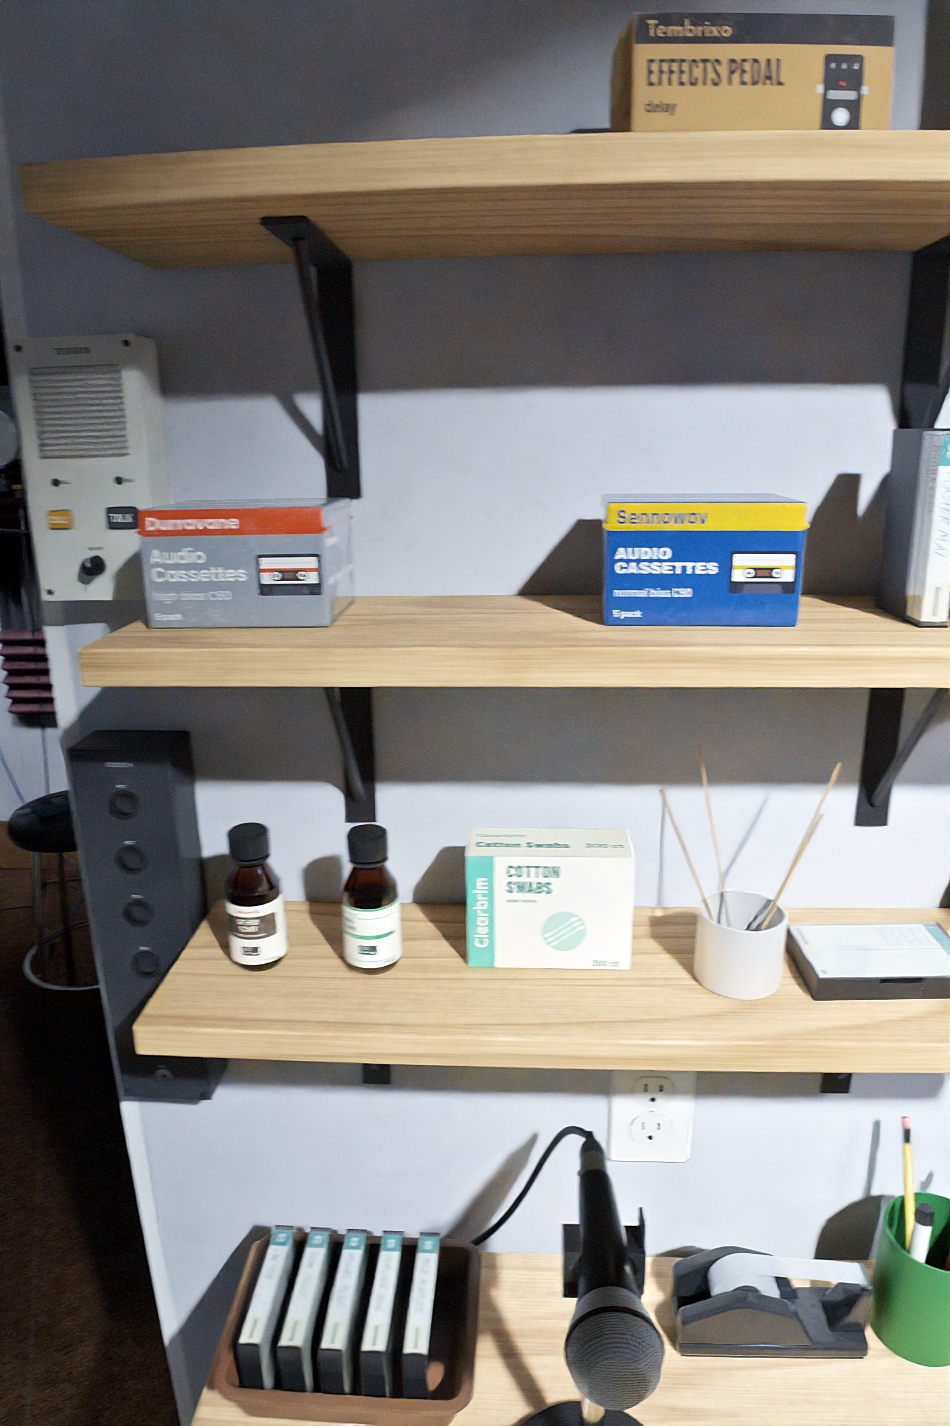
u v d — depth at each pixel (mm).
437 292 584
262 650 485
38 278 596
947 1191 764
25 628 3063
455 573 637
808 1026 550
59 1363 1494
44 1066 2258
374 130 558
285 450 619
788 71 432
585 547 626
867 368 580
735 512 499
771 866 686
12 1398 1432
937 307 563
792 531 499
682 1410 650
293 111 558
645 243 539
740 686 474
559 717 662
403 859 703
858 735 652
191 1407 909
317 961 631
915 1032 540
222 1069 753
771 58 430
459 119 553
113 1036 714
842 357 579
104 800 654
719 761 664
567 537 625
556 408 600
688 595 514
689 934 657
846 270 564
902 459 530
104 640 512
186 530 521
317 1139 788
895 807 666
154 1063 719
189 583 530
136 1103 795
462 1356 662
